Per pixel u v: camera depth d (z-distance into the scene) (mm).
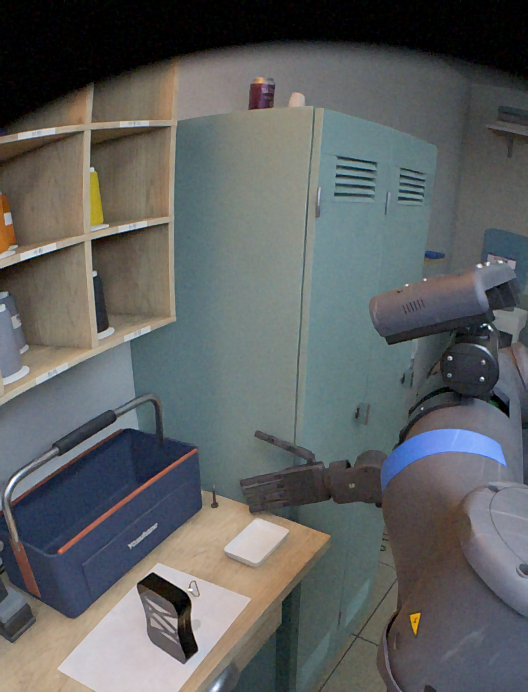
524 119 1517
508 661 287
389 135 711
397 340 385
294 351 914
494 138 1852
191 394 1093
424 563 342
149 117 504
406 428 432
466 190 2208
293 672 1410
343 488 1016
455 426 377
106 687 848
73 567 875
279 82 833
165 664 886
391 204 875
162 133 527
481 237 2403
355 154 674
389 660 360
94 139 509
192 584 1010
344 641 2002
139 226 616
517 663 287
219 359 998
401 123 1397
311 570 1404
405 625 339
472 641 290
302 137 586
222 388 1046
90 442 1119
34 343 735
